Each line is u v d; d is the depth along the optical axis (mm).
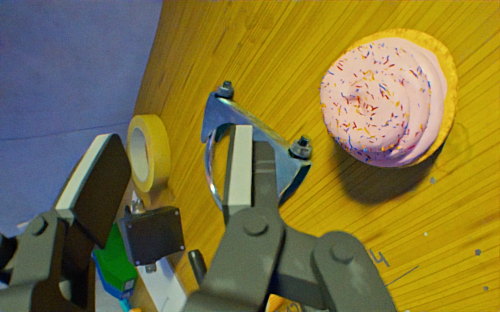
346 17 116
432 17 91
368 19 109
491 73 84
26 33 212
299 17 136
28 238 56
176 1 218
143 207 315
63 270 67
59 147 355
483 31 83
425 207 126
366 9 108
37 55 228
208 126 218
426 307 140
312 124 163
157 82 296
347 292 51
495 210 98
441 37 91
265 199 69
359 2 109
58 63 243
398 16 99
